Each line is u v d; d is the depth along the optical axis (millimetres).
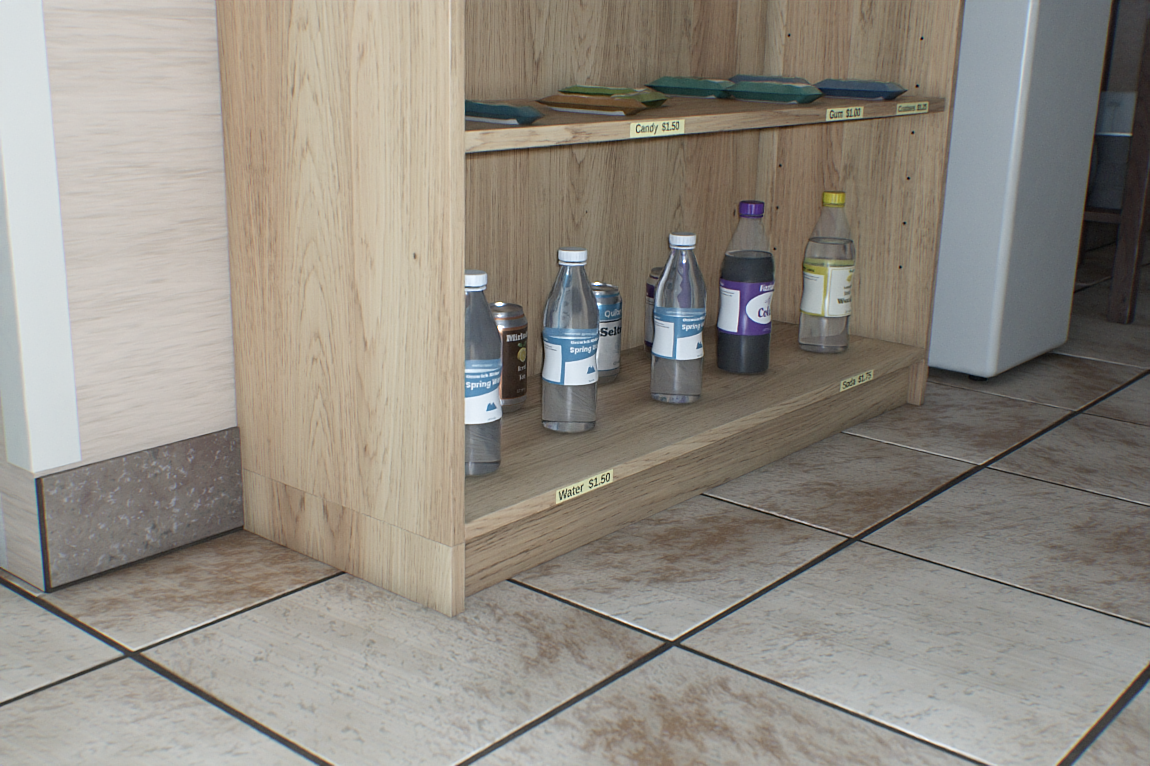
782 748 1000
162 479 1306
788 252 2009
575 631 1182
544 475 1324
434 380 1157
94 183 1199
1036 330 2116
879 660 1143
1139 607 1264
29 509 1229
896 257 1893
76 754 972
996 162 1944
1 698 1049
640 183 1796
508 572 1287
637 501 1437
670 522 1445
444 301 1129
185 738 996
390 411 1204
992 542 1414
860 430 1792
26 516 1235
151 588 1252
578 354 1434
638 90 1551
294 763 965
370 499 1248
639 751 991
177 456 1315
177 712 1032
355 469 1254
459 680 1091
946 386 2023
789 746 1003
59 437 1217
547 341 1441
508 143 1151
